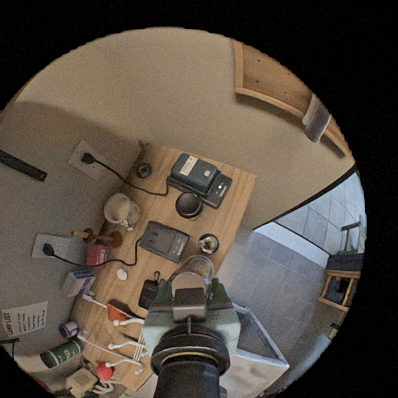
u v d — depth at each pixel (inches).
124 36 4.41
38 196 10.53
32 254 11.47
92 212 17.95
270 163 14.69
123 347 16.98
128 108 14.58
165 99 12.88
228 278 44.91
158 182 19.16
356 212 28.97
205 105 11.67
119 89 11.82
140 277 17.88
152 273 17.57
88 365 27.39
